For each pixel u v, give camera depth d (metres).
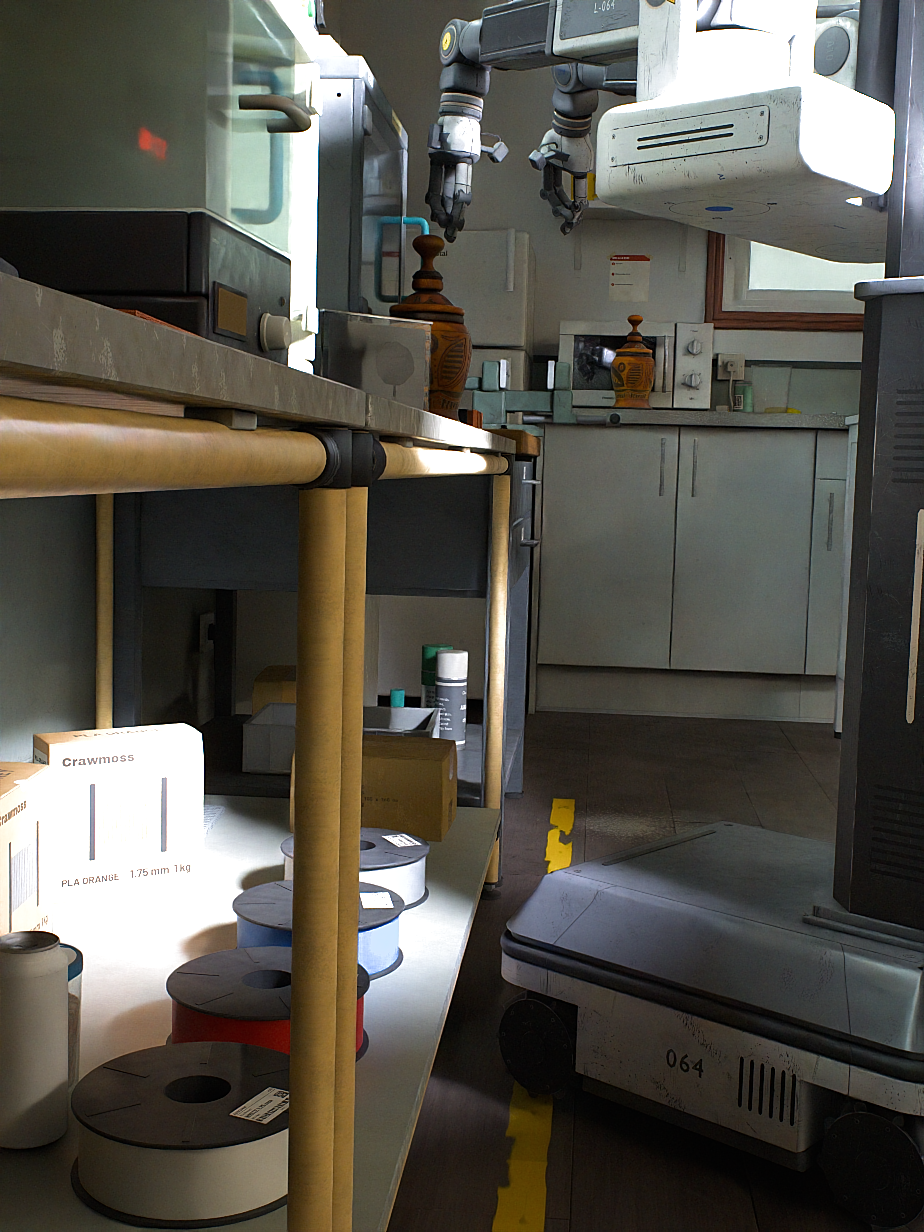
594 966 1.633
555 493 4.340
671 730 4.194
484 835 2.306
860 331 4.774
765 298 4.840
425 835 2.260
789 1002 1.479
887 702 1.493
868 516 1.500
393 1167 1.211
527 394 3.012
